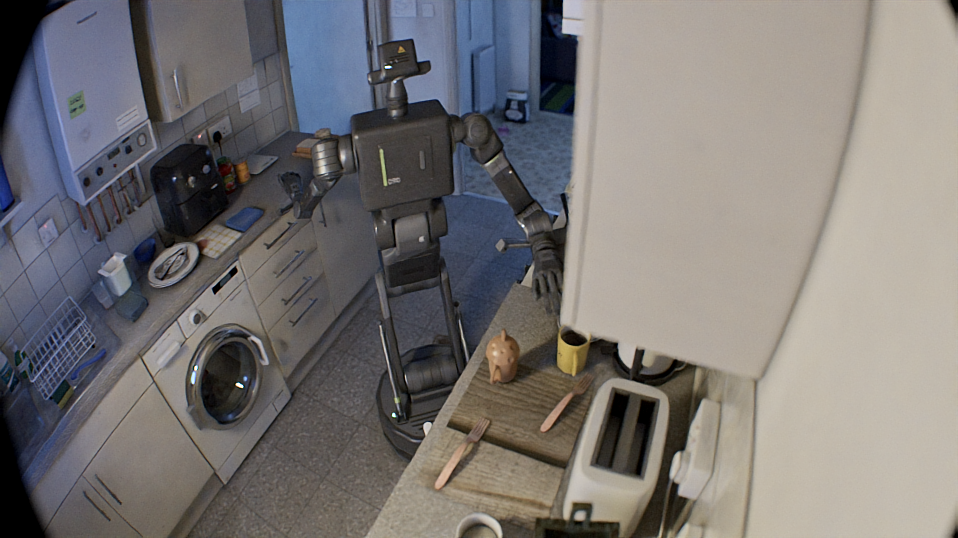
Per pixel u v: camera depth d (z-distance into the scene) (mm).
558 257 1158
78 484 985
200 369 1568
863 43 308
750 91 396
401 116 1314
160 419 1406
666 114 450
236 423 1801
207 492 1720
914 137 222
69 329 1269
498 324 1346
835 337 345
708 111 428
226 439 1800
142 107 1317
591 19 428
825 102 362
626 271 573
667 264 544
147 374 1334
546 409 1123
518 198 1486
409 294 2851
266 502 1790
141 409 1310
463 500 944
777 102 388
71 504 937
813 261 451
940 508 122
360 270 2611
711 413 766
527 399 1147
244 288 1806
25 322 1087
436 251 1699
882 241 274
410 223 1519
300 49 3311
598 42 444
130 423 1256
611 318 622
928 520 129
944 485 126
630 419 870
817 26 326
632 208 525
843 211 372
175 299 1421
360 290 2725
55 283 1245
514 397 1152
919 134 214
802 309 462
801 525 295
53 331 1247
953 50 151
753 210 460
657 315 589
